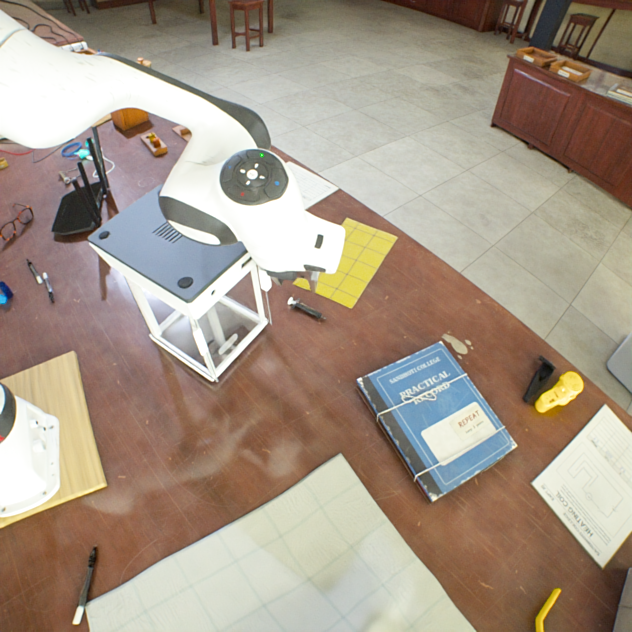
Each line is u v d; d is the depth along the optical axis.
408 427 0.756
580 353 1.992
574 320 2.129
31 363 0.812
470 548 0.641
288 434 0.765
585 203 2.883
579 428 0.785
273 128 3.181
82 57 0.362
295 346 0.884
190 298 0.583
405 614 0.565
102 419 0.752
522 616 0.567
